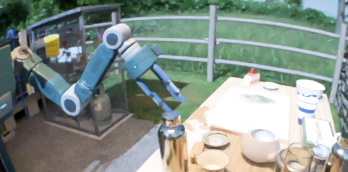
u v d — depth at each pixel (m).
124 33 0.596
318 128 0.822
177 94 0.693
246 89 1.248
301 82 1.290
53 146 2.105
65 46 2.218
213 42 3.437
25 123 2.550
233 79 1.455
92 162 1.926
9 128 2.324
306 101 0.882
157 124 2.538
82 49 1.786
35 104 2.753
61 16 1.616
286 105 1.088
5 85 0.543
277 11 24.685
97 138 2.256
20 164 1.792
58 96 0.709
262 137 0.812
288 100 1.144
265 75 3.875
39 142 2.156
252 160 0.732
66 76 2.453
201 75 3.909
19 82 2.320
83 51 1.793
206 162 0.697
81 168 1.843
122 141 2.234
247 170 0.711
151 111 2.807
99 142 2.205
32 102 2.677
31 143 2.130
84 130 2.390
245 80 1.362
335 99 3.235
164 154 0.581
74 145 2.140
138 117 2.670
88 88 0.692
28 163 1.822
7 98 0.566
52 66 2.035
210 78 3.760
